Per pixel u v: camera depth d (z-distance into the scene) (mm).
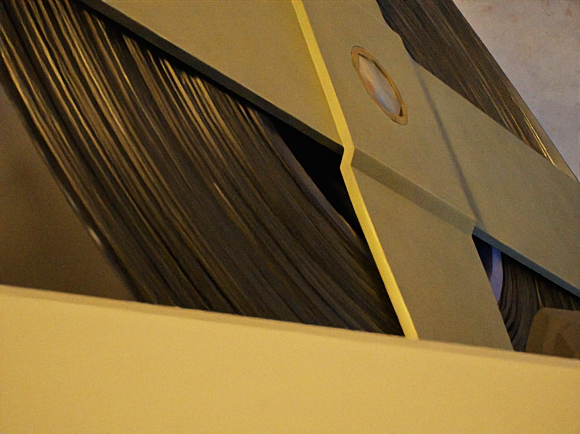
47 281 97
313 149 146
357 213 135
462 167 169
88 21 113
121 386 61
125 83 112
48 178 95
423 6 202
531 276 175
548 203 193
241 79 127
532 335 126
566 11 272
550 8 273
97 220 97
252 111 130
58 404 58
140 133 109
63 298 74
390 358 70
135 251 99
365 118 145
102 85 109
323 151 148
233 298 108
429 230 147
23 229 97
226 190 117
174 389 61
